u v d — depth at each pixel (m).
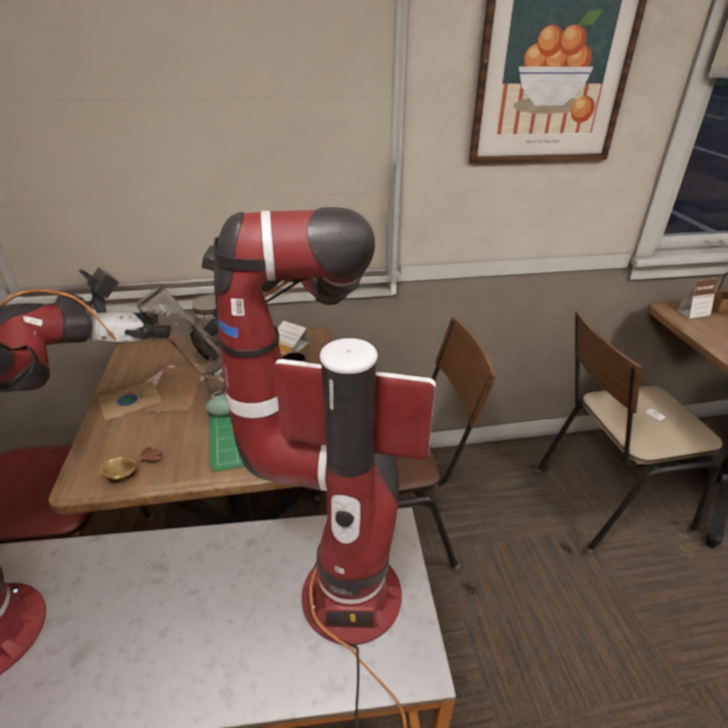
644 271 2.132
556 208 1.923
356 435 0.789
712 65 1.698
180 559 1.153
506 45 1.582
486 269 2.007
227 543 1.189
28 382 1.013
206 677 0.950
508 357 2.277
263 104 1.533
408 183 1.776
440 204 1.837
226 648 0.994
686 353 2.451
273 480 0.972
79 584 1.099
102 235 1.660
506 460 2.436
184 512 2.154
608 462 2.435
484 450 2.489
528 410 2.478
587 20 1.583
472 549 2.027
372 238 0.785
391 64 1.532
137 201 1.622
